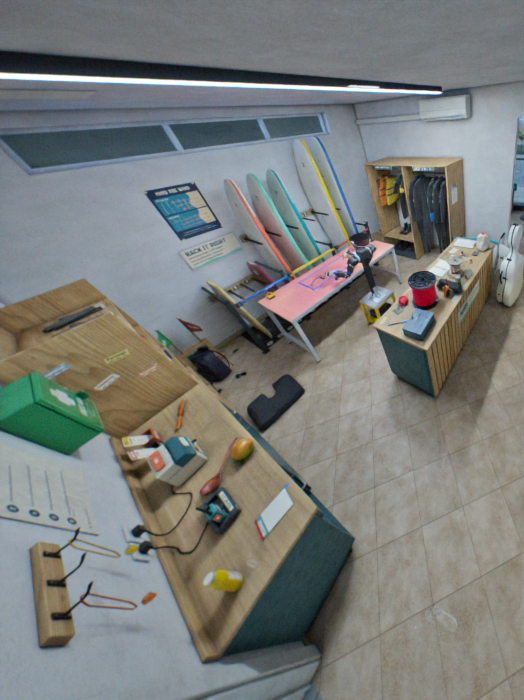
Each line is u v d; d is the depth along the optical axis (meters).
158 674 0.706
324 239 4.309
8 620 0.571
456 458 1.994
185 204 2.645
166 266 2.611
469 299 2.729
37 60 0.754
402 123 4.002
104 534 0.937
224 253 3.035
